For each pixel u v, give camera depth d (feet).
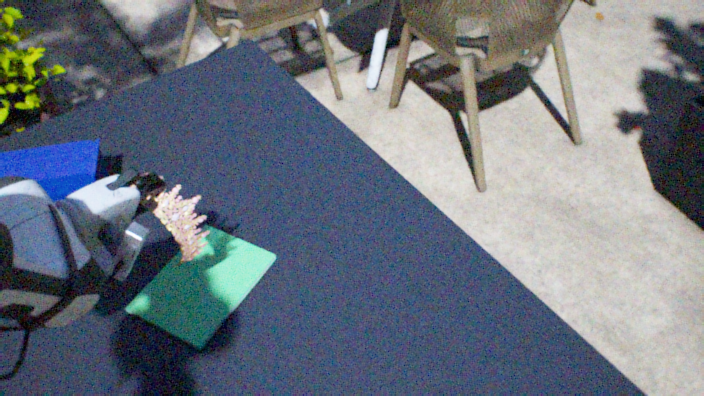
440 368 3.660
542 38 7.622
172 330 3.893
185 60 9.699
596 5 10.786
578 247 7.424
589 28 10.361
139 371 3.759
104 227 3.145
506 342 3.747
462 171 8.359
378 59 9.500
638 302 6.885
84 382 3.732
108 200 3.105
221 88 5.546
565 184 8.099
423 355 3.721
